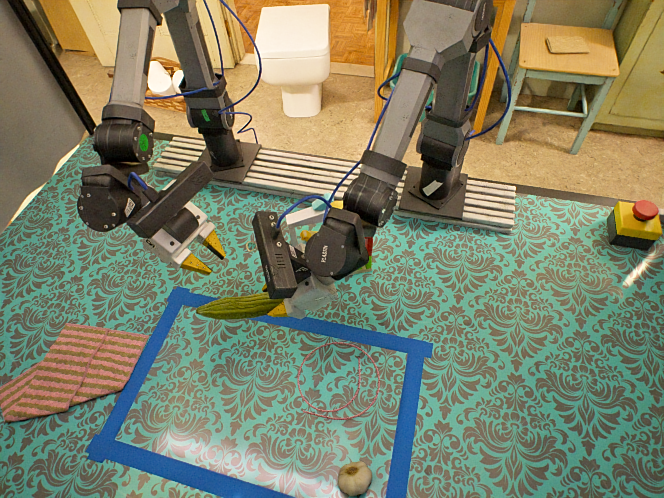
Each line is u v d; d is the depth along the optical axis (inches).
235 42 110.12
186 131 98.33
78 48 118.52
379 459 25.88
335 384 28.64
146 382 29.36
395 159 22.59
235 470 25.92
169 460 26.42
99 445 27.12
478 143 91.18
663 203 79.35
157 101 100.54
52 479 26.13
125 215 23.06
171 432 27.38
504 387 27.98
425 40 21.68
